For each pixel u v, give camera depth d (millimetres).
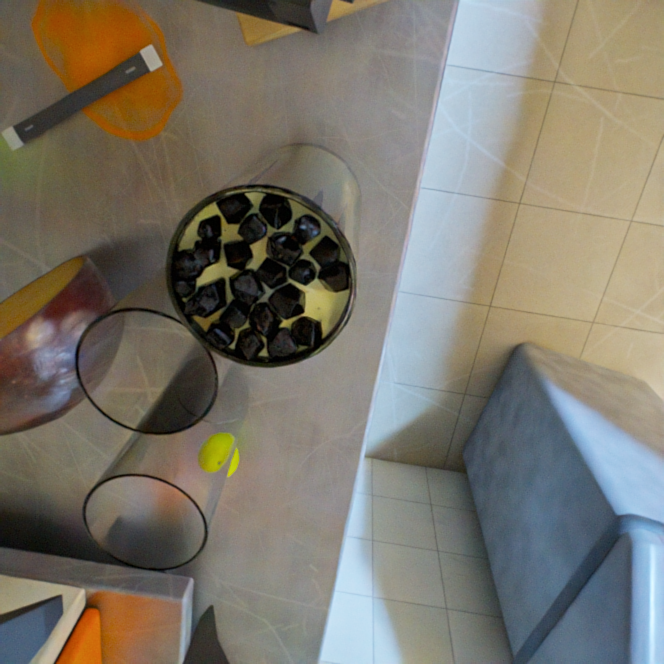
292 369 395
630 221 1216
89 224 362
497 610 1121
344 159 334
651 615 712
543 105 1133
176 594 439
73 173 349
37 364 284
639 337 1324
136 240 364
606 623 755
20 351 278
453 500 1407
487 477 1266
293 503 445
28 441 438
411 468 1502
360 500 1358
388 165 334
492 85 1125
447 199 1223
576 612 822
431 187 1215
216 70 319
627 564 752
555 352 1329
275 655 521
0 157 348
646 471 931
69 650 409
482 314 1327
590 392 1170
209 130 333
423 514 1345
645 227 1219
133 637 456
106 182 350
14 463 448
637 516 787
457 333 1352
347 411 406
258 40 298
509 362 1350
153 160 342
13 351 276
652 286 1271
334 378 396
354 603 1088
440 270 1290
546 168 1183
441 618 1085
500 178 1197
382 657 993
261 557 471
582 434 982
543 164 1180
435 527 1311
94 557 485
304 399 405
